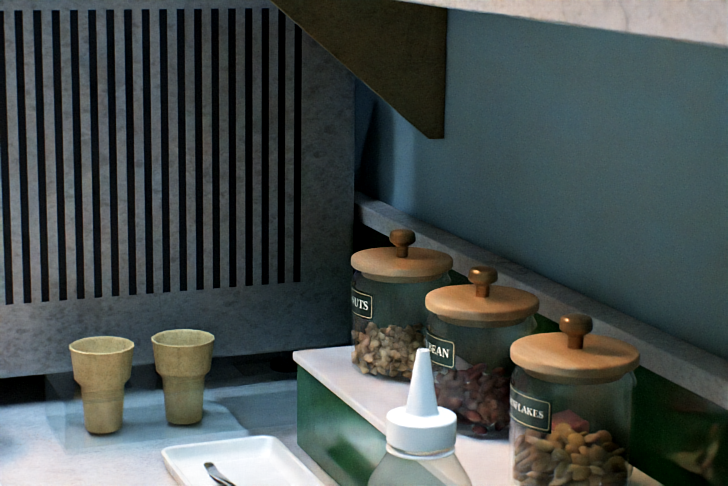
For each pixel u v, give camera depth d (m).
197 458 1.256
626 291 1.099
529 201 1.229
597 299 1.138
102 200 1.382
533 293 1.168
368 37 1.326
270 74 1.418
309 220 1.461
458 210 1.355
